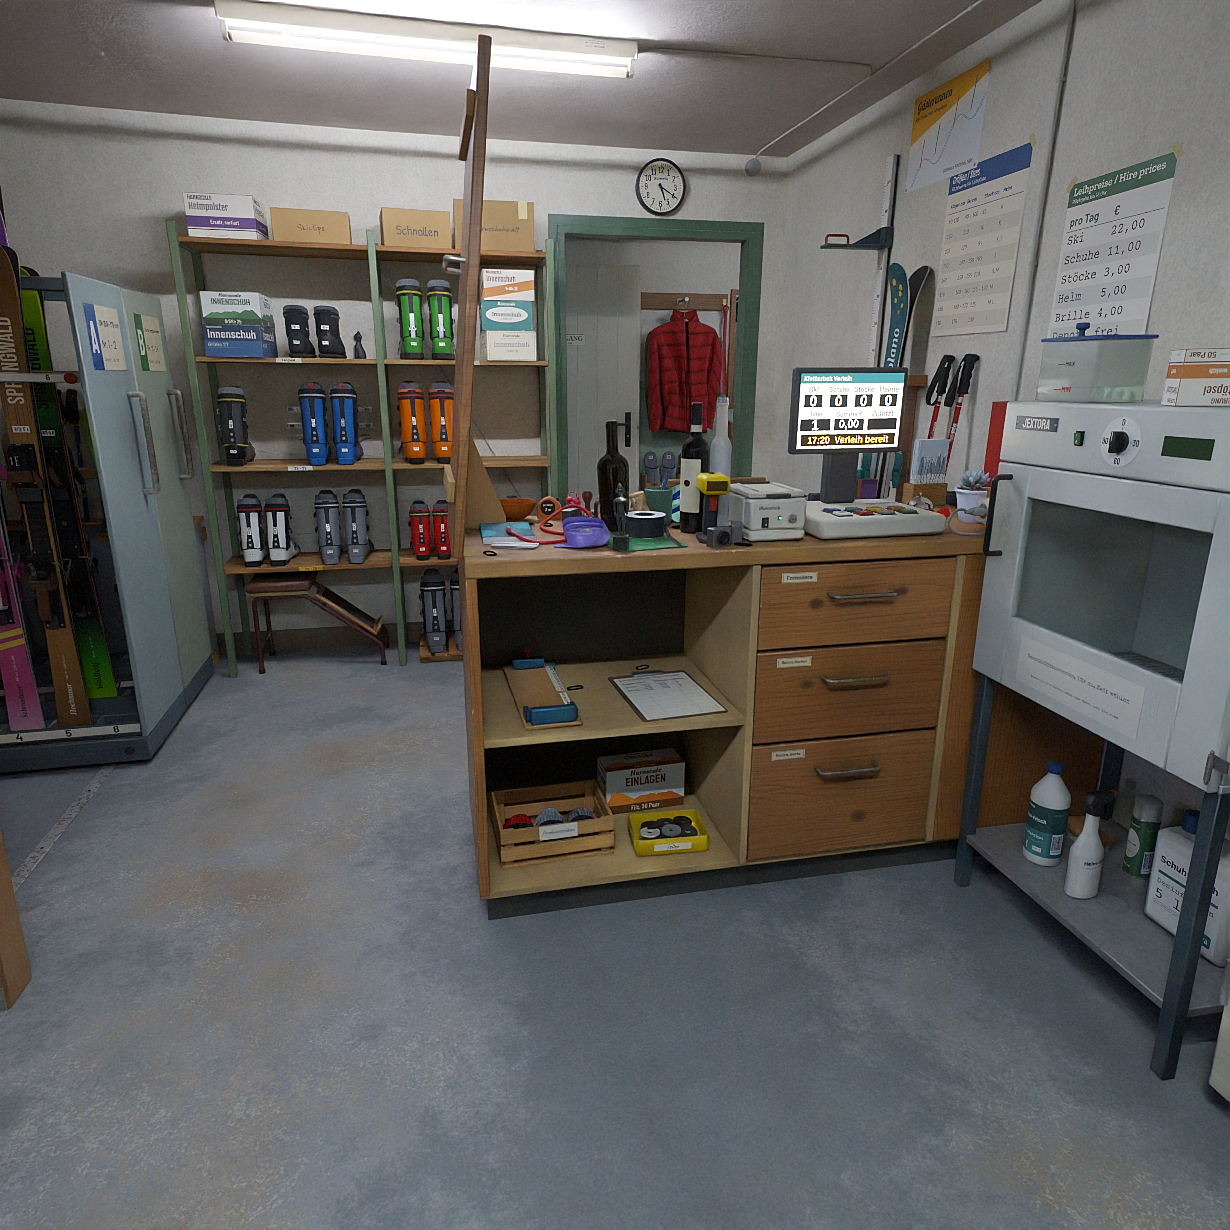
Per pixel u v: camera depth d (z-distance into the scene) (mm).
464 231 1853
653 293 5345
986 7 2451
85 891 2240
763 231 4116
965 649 2131
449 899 2192
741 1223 1374
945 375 2855
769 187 4069
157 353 3280
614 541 1888
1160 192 2063
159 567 3139
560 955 1983
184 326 3364
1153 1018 1816
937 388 2875
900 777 2196
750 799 2115
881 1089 1625
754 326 4231
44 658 3590
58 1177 1464
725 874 2228
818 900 2193
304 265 3723
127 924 2106
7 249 2637
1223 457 1422
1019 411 1887
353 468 3669
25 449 2658
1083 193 2291
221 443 3812
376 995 1860
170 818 2597
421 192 3747
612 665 2418
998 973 1938
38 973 1943
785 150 3933
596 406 5353
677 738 2612
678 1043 1728
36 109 3384
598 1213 1388
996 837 2201
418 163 3714
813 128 3591
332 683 3715
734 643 2094
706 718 2047
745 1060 1688
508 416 4087
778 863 2256
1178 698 1534
